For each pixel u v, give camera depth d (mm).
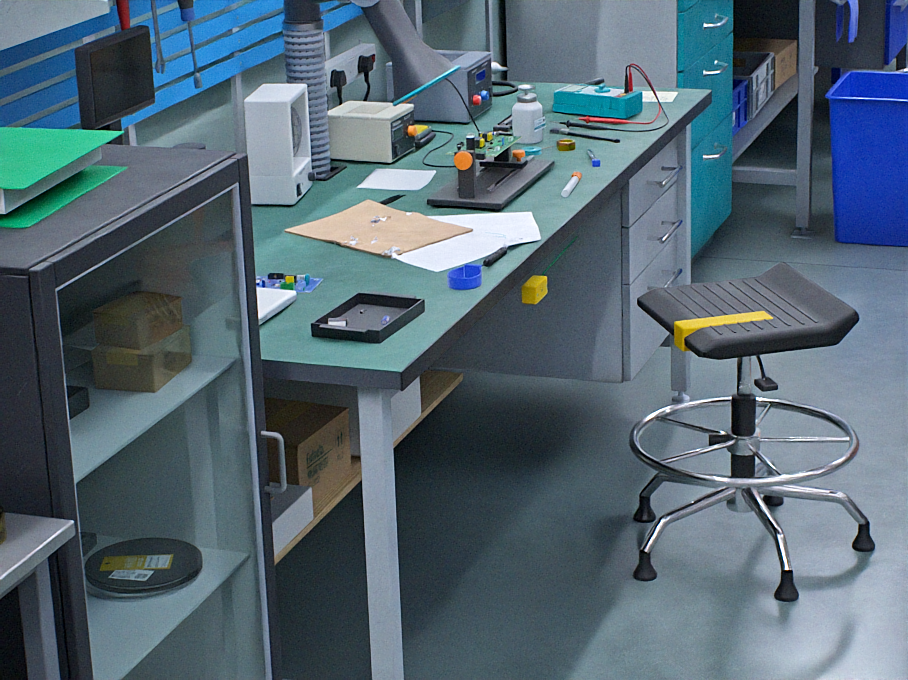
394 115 4425
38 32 3304
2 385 2689
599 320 4766
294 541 4057
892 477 4744
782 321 4151
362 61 4780
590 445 4982
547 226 3961
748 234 6583
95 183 2989
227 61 4227
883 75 6597
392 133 4419
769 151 7555
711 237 6503
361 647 4051
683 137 5009
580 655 3992
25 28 3309
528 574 4332
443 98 4752
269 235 3965
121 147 3198
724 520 4553
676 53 5794
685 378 5198
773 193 7024
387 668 3436
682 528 4521
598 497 4692
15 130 3085
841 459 4209
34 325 2645
